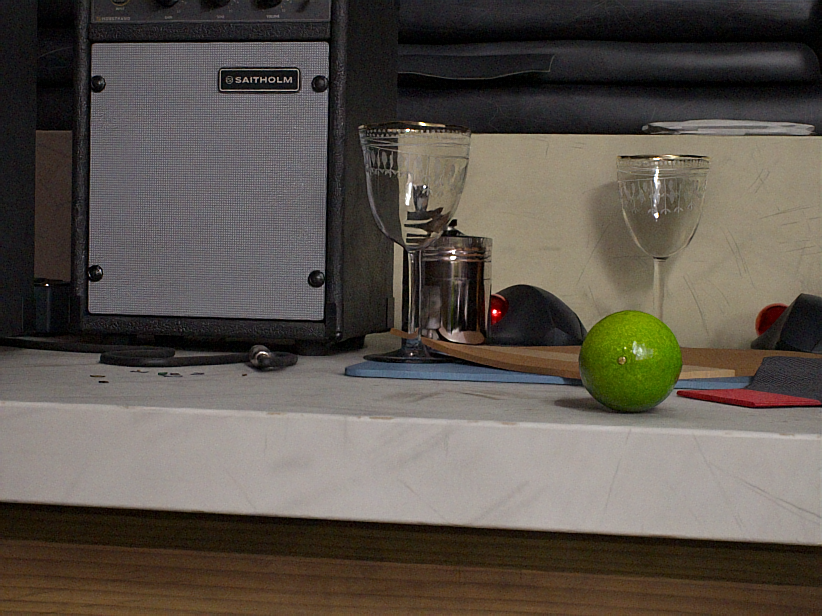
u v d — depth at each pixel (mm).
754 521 782
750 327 1399
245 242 1213
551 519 801
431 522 813
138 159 1229
